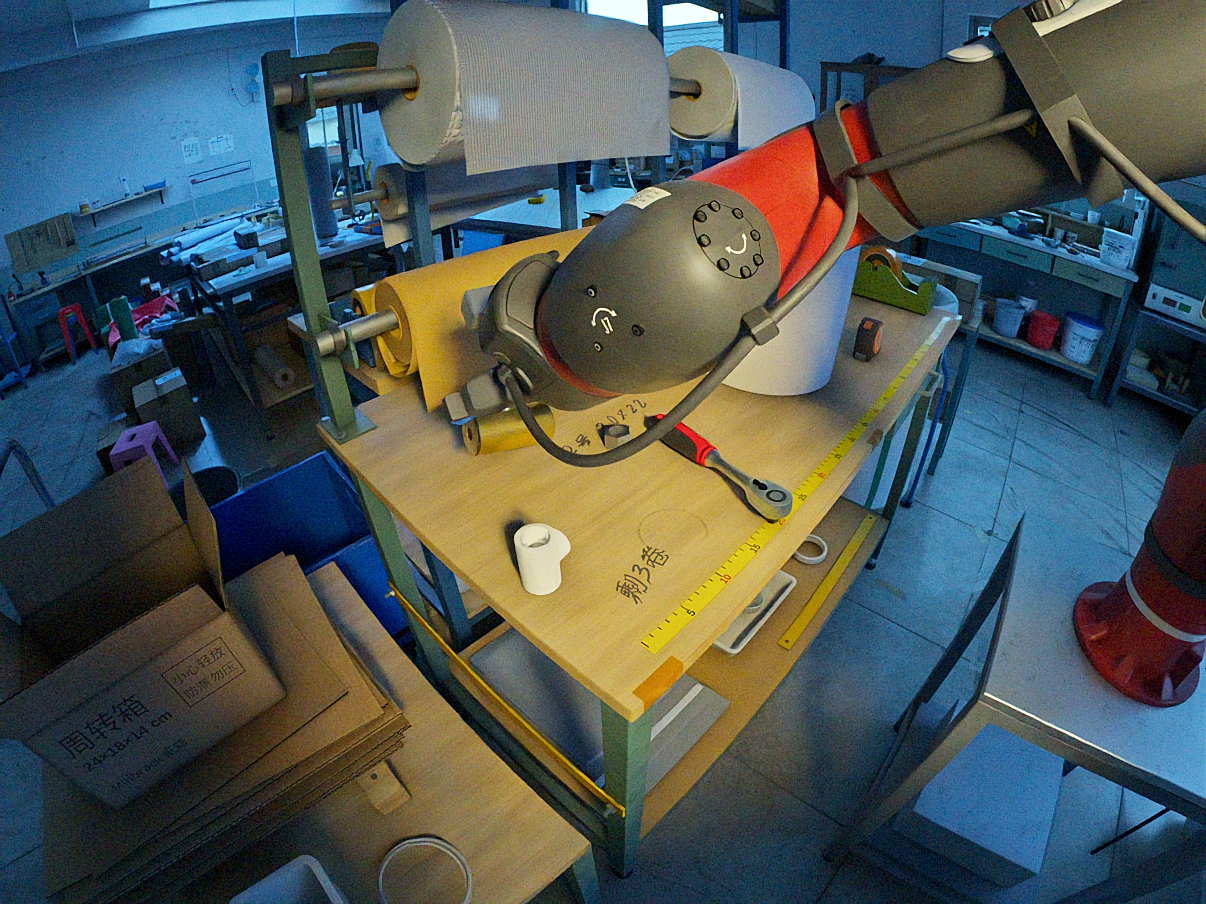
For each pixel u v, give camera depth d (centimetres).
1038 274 277.8
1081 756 37.1
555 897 68.6
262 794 37.6
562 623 41.9
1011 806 61.8
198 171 447.3
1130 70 11.2
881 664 118.8
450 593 114.1
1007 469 184.6
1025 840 56.0
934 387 92.6
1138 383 211.1
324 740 42.6
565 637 40.7
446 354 61.1
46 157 315.0
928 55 263.1
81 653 24.7
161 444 199.8
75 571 38.6
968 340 155.0
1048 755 67.5
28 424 257.2
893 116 21.3
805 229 26.0
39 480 73.0
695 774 82.6
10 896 52.3
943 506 168.9
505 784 50.8
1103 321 250.6
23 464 69.3
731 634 109.0
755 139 84.3
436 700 60.0
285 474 121.7
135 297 445.9
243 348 198.6
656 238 21.2
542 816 47.5
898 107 20.9
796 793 93.3
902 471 128.3
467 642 124.2
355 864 41.0
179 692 35.6
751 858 82.3
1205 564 32.4
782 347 68.5
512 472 59.8
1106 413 221.6
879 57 273.2
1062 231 246.3
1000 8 212.8
